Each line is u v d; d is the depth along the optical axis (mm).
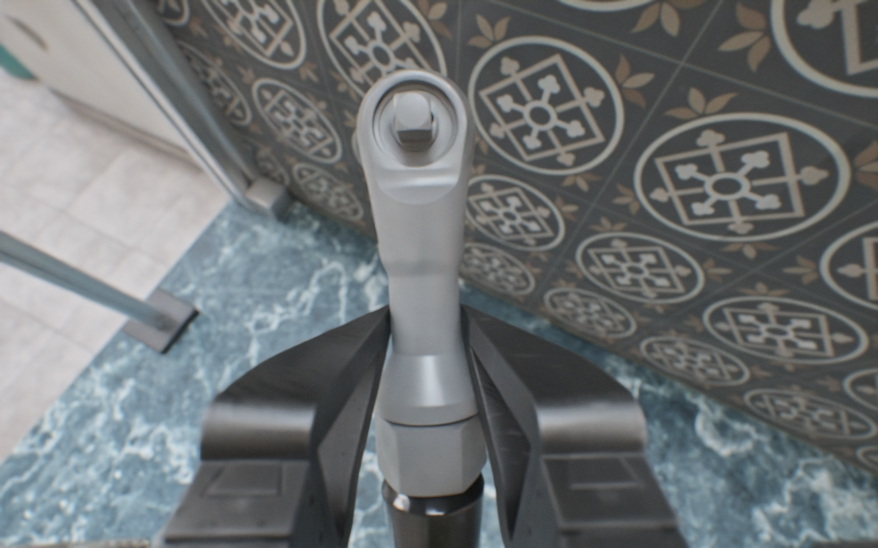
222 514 61
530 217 306
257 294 469
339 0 221
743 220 216
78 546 368
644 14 157
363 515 381
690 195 219
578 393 74
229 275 479
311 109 324
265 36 276
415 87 123
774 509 384
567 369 84
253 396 72
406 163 126
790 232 209
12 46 1352
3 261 284
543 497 69
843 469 398
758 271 242
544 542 68
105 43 312
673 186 219
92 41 1061
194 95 371
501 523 101
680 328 337
